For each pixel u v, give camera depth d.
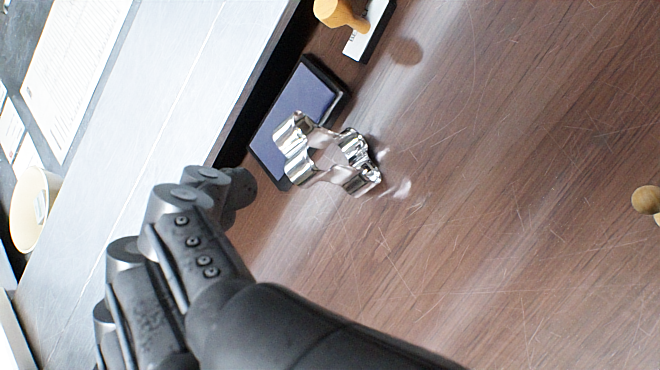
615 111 0.321
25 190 0.760
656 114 0.307
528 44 0.360
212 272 0.109
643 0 0.318
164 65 0.513
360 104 0.446
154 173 0.504
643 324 0.300
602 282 0.316
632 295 0.305
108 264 0.150
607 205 0.318
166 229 0.127
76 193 0.601
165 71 0.511
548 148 0.344
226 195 0.163
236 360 0.092
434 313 0.382
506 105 0.365
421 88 0.410
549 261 0.336
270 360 0.090
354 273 0.431
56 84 0.835
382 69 0.435
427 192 0.397
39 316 0.626
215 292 0.102
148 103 0.525
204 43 0.476
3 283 0.794
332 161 0.459
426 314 0.386
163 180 0.494
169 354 0.117
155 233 0.129
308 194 0.473
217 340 0.094
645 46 0.315
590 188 0.325
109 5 0.750
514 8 0.369
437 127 0.397
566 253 0.330
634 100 0.315
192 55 0.485
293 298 0.100
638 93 0.314
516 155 0.357
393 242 0.411
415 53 0.417
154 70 0.524
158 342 0.121
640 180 0.309
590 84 0.332
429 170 0.398
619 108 0.320
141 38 0.546
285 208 0.489
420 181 0.401
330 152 0.462
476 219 0.370
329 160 0.461
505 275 0.353
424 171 0.400
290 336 0.091
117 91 0.566
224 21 0.460
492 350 0.353
